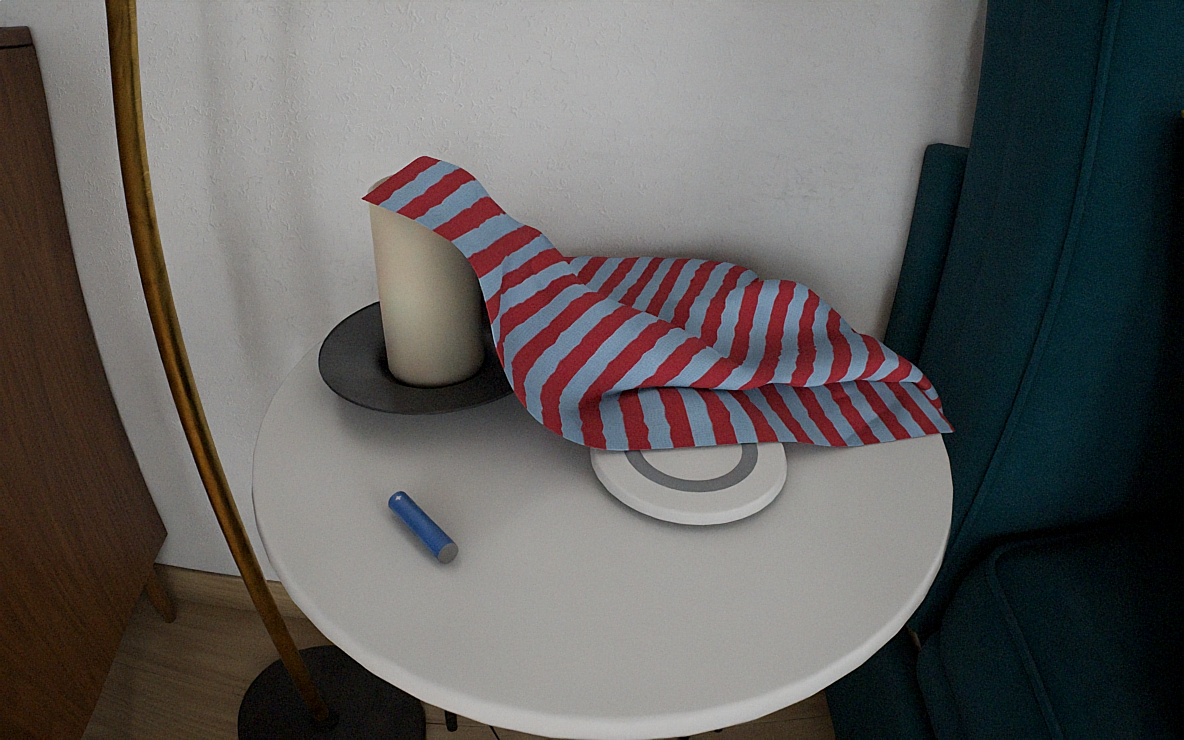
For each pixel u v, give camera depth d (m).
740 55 0.525
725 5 0.502
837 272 0.632
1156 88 0.292
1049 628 0.390
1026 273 0.404
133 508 0.720
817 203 0.595
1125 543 0.447
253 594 0.584
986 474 0.464
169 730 0.686
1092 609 0.396
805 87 0.538
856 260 0.625
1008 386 0.437
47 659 0.493
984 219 0.460
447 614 0.271
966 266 0.492
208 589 0.859
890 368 0.414
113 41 0.316
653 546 0.308
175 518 0.795
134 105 0.348
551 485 0.339
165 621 0.832
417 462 0.349
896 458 0.362
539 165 0.574
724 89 0.541
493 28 0.509
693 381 0.388
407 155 0.564
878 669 0.603
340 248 0.608
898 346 0.609
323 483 0.331
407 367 0.387
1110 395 0.416
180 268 0.608
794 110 0.550
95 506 0.632
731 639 0.265
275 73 0.515
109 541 0.655
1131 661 0.350
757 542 0.310
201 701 0.738
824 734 0.765
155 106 0.516
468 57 0.521
